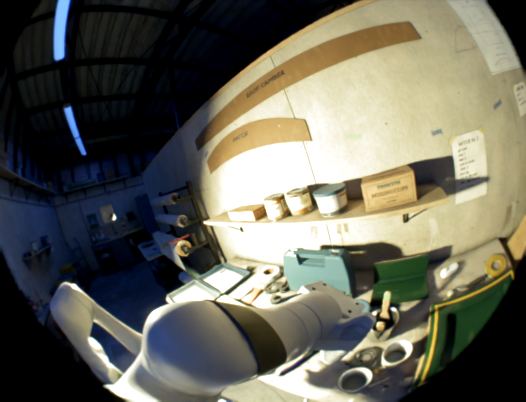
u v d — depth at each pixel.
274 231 1.067
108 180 3.424
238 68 3.578
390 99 0.549
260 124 0.976
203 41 2.578
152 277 2.531
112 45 1.494
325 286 0.219
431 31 0.316
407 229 0.566
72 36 0.711
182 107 4.352
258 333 0.070
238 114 1.068
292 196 0.765
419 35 0.367
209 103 1.244
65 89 1.004
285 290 0.772
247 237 1.250
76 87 1.593
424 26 0.329
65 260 1.552
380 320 0.316
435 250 0.458
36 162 1.361
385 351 0.171
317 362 0.273
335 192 0.601
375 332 0.259
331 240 0.827
